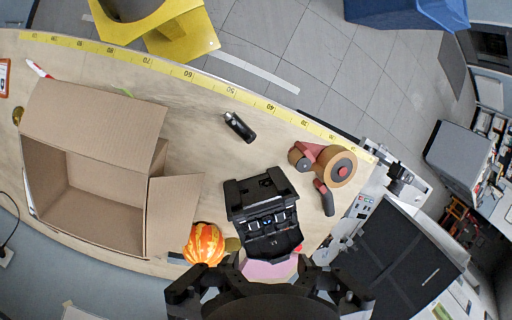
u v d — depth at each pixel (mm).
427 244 572
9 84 174
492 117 1793
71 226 270
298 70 1224
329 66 1253
